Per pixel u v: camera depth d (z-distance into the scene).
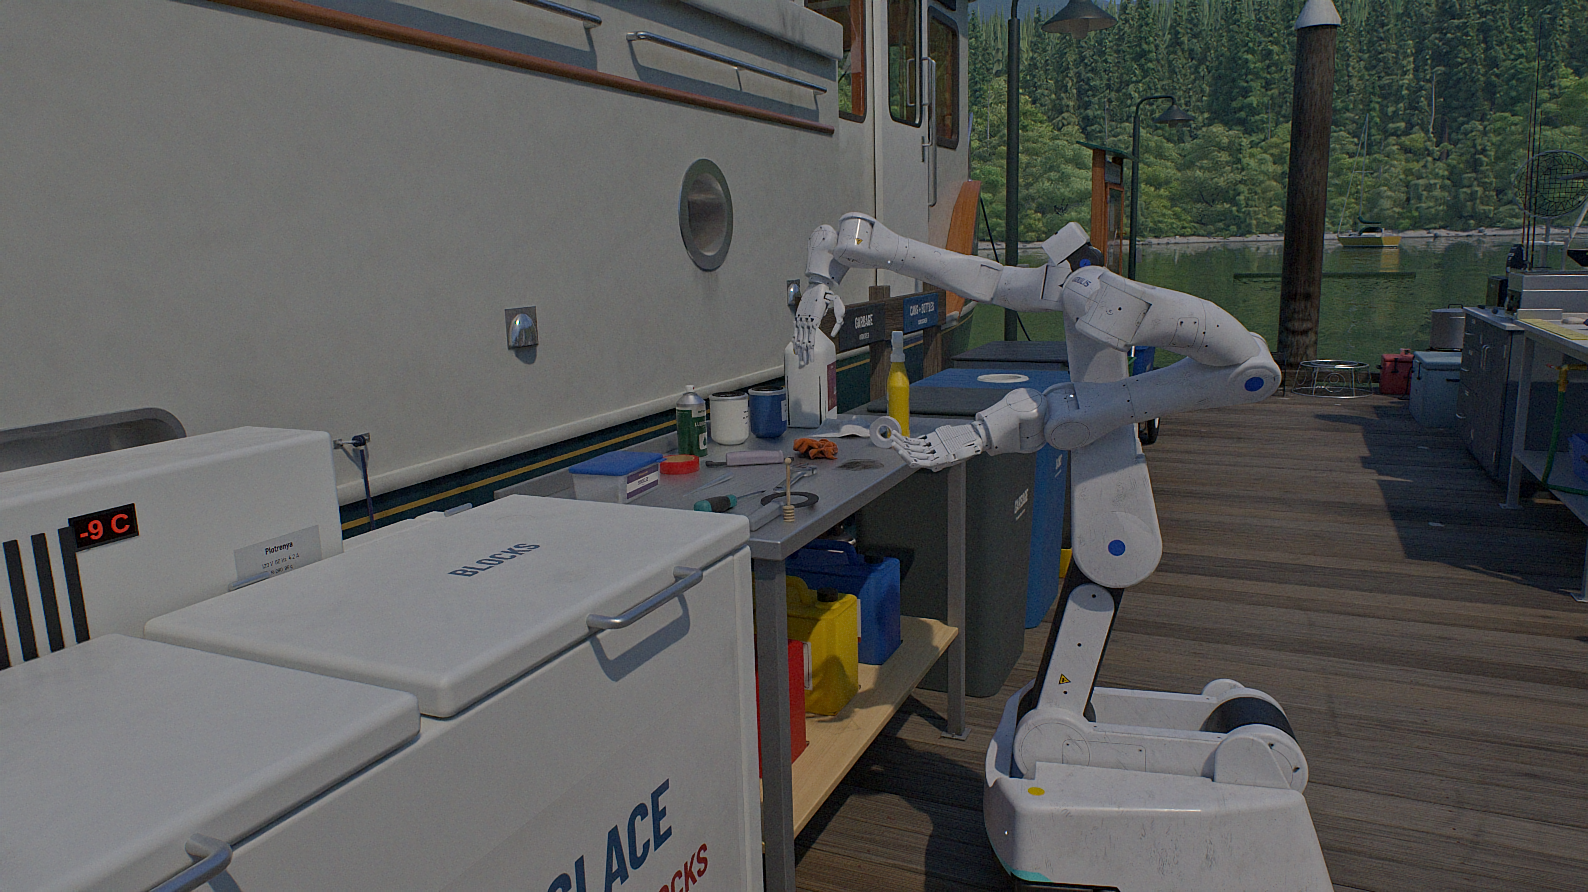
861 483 2.047
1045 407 1.771
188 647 1.073
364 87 2.078
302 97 1.949
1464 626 3.540
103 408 1.646
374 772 0.866
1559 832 2.331
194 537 1.167
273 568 1.263
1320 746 2.748
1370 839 2.326
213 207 1.798
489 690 0.984
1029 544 3.350
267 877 0.775
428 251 2.258
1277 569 4.193
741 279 3.585
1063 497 3.867
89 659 0.997
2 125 1.496
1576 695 3.002
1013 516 3.081
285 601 1.149
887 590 2.557
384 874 0.881
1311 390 8.778
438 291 2.291
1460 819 2.394
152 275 1.707
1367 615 3.667
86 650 1.021
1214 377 1.688
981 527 2.971
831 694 2.285
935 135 5.973
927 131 5.871
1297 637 3.495
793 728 2.076
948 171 6.451
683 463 2.174
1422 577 4.047
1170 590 3.983
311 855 0.811
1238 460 6.212
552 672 1.077
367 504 2.142
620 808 1.207
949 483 2.731
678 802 1.329
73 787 0.753
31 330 1.545
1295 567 4.211
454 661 0.966
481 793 0.987
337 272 2.042
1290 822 1.797
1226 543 4.563
